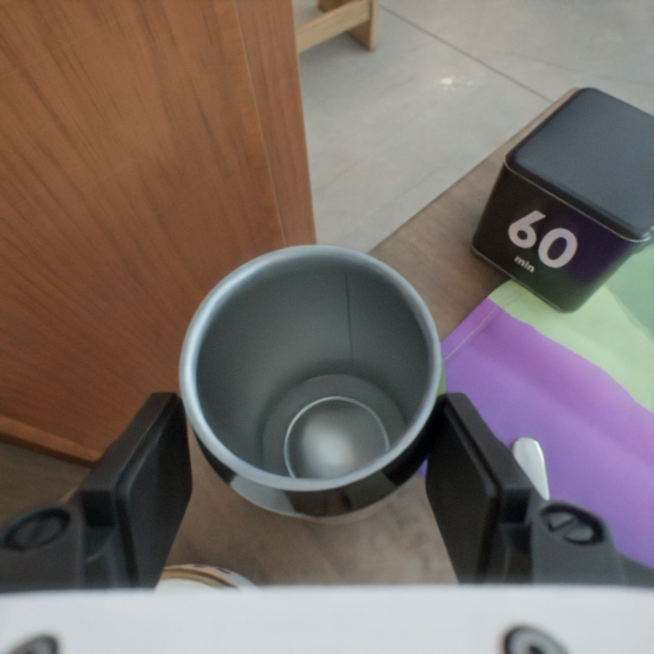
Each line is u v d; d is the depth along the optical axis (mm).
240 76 341
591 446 200
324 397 215
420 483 198
